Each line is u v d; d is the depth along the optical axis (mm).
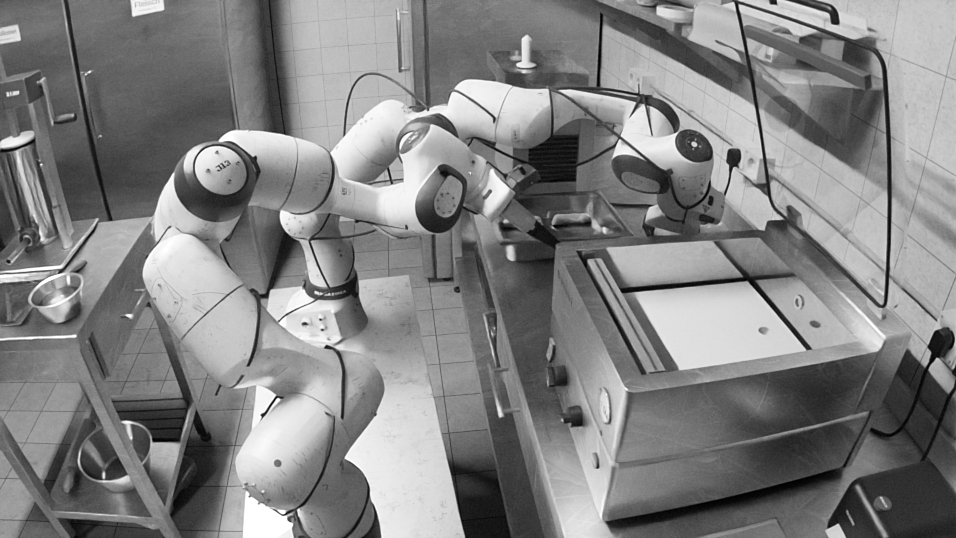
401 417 1248
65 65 2201
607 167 2000
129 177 2522
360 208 1043
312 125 3365
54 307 1202
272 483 652
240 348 694
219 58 2334
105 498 1615
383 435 1203
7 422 2100
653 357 758
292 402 728
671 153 1012
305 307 1444
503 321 1274
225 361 692
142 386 2378
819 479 873
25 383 2326
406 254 3343
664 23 1374
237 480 1983
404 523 1018
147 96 2354
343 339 1468
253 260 2832
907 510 651
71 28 2156
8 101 1314
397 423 1233
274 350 717
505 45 2522
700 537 804
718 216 1113
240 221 2722
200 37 2273
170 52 2279
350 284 1436
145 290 1585
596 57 2597
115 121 2379
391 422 1235
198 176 682
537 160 1708
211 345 688
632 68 2179
